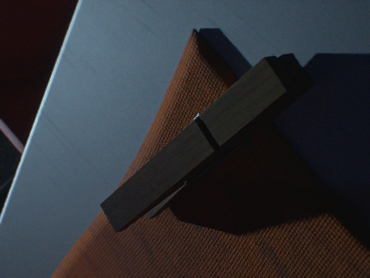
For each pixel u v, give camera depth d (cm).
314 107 16.5
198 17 18.2
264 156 17.6
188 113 19.0
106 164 22.0
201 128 16.8
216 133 16.5
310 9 15.9
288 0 16.3
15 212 26.2
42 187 24.7
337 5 15.5
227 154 17.7
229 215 18.9
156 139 20.1
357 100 15.7
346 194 16.4
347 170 16.3
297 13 16.2
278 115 17.2
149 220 21.1
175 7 18.6
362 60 15.4
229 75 17.8
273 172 17.5
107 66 20.9
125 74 20.5
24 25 66.5
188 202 19.8
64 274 24.8
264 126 17.4
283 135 17.2
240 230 18.8
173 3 18.6
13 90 69.0
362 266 16.4
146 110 20.3
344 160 16.3
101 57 21.0
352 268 16.6
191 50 18.4
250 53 17.3
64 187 23.8
